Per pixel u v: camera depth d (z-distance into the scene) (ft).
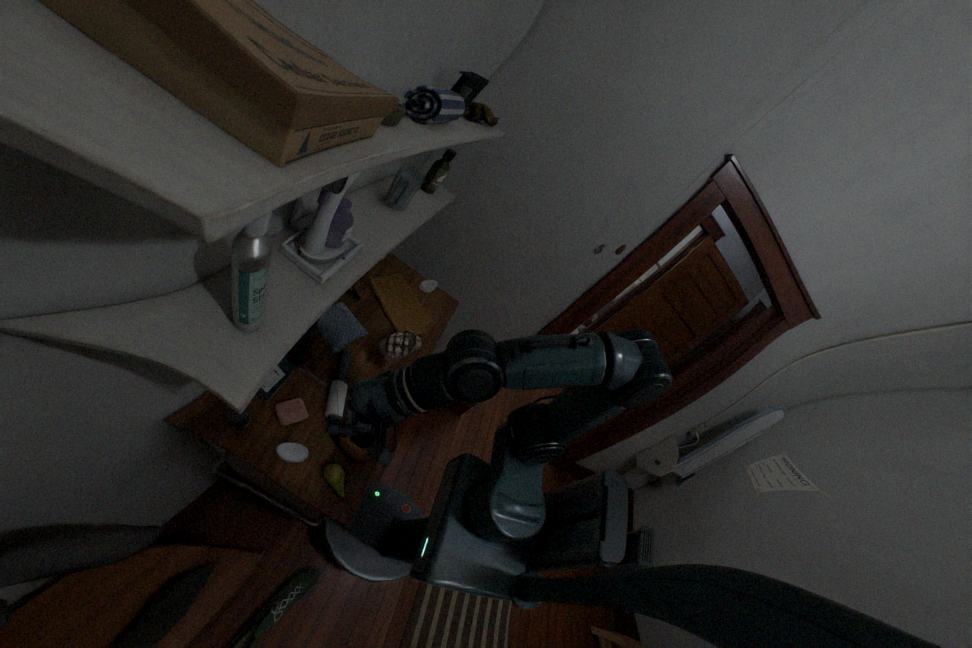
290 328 1.362
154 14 0.412
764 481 4.670
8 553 0.882
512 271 4.455
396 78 1.452
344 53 0.981
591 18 2.205
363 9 0.941
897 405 4.188
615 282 4.173
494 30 1.840
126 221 0.772
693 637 4.329
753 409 5.267
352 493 2.135
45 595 1.758
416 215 2.767
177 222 0.377
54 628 1.733
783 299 3.537
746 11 2.089
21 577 0.986
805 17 2.102
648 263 3.891
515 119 3.142
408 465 5.341
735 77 2.269
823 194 2.698
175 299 0.973
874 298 3.334
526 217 3.922
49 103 0.358
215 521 2.796
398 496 4.122
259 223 0.807
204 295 1.059
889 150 2.487
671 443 6.037
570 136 3.158
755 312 7.444
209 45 0.415
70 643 1.729
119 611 1.790
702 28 2.140
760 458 4.996
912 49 2.197
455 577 1.213
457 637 3.458
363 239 2.113
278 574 2.843
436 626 3.403
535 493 1.625
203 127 0.475
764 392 4.895
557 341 1.084
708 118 2.502
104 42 0.460
